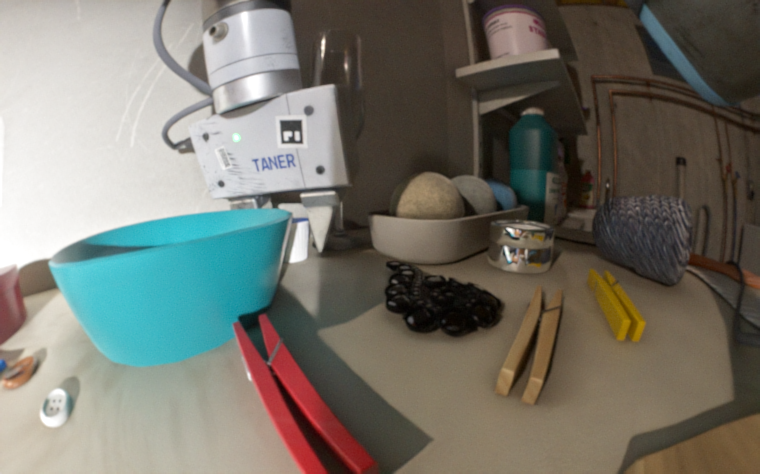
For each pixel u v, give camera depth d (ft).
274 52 0.364
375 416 0.185
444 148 1.456
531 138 1.440
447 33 1.324
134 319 0.168
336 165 0.492
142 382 0.165
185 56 0.498
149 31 0.351
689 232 0.288
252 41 0.327
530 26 1.057
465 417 0.177
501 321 0.329
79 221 0.357
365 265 0.600
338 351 0.277
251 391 0.201
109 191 0.435
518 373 0.222
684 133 1.912
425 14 1.163
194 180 0.634
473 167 1.724
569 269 0.517
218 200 0.699
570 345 0.250
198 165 0.634
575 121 1.881
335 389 0.216
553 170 1.482
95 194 0.396
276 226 0.320
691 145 1.836
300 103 0.422
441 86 1.355
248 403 0.185
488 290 0.437
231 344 0.272
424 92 1.262
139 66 0.390
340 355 0.270
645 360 0.177
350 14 0.858
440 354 0.269
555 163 1.495
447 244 0.559
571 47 1.824
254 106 0.428
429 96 1.295
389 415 0.186
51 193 0.227
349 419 0.181
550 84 1.194
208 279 0.224
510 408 0.179
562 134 2.305
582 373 0.199
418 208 0.597
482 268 0.558
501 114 1.989
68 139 0.248
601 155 3.524
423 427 0.171
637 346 0.207
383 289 0.459
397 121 1.164
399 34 1.066
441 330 0.301
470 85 1.477
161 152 0.541
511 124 2.176
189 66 0.522
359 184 1.077
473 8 1.515
